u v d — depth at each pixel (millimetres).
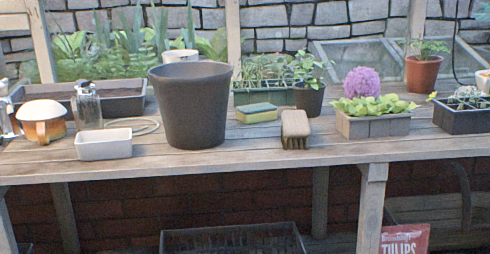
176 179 1875
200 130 1210
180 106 1176
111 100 1458
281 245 1689
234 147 1249
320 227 1890
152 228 1956
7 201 1855
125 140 1176
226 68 1257
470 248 1813
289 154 1197
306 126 1205
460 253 1800
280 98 1545
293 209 1975
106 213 1911
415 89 1632
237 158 1185
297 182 1925
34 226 1909
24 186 1836
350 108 1265
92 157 1183
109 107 1468
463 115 1259
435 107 1346
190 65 1296
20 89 1594
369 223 1280
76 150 1262
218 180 1894
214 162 1167
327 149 1218
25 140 1344
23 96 1603
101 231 1942
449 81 1759
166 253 1663
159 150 1246
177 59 1474
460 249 1823
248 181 1905
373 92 1539
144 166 1158
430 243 1744
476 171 1972
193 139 1221
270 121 1423
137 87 1649
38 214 1889
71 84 1630
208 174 1878
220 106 1207
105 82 1640
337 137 1292
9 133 1366
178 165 1156
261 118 1414
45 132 1283
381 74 1822
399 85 1730
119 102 1464
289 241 1906
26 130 1319
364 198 1257
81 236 1945
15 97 1536
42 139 1284
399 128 1282
